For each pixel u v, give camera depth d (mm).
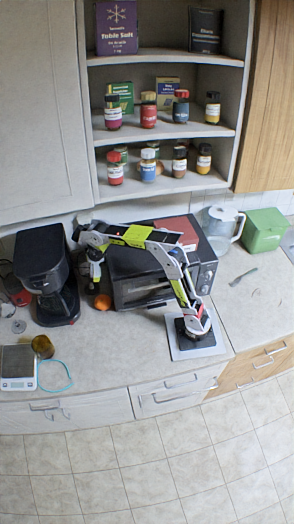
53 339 1065
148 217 1267
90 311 1160
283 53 515
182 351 1031
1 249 1137
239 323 1117
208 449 1489
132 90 723
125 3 431
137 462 1440
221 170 847
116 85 698
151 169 777
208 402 1718
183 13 632
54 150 607
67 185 686
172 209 1266
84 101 555
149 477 1368
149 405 1329
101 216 1199
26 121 533
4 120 513
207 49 583
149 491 1300
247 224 1329
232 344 1053
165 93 760
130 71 768
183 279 935
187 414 1666
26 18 356
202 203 1269
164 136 676
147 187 803
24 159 599
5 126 524
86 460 1434
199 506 1212
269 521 1063
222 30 573
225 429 1577
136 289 965
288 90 602
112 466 1416
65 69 471
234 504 1197
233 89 642
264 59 528
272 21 443
